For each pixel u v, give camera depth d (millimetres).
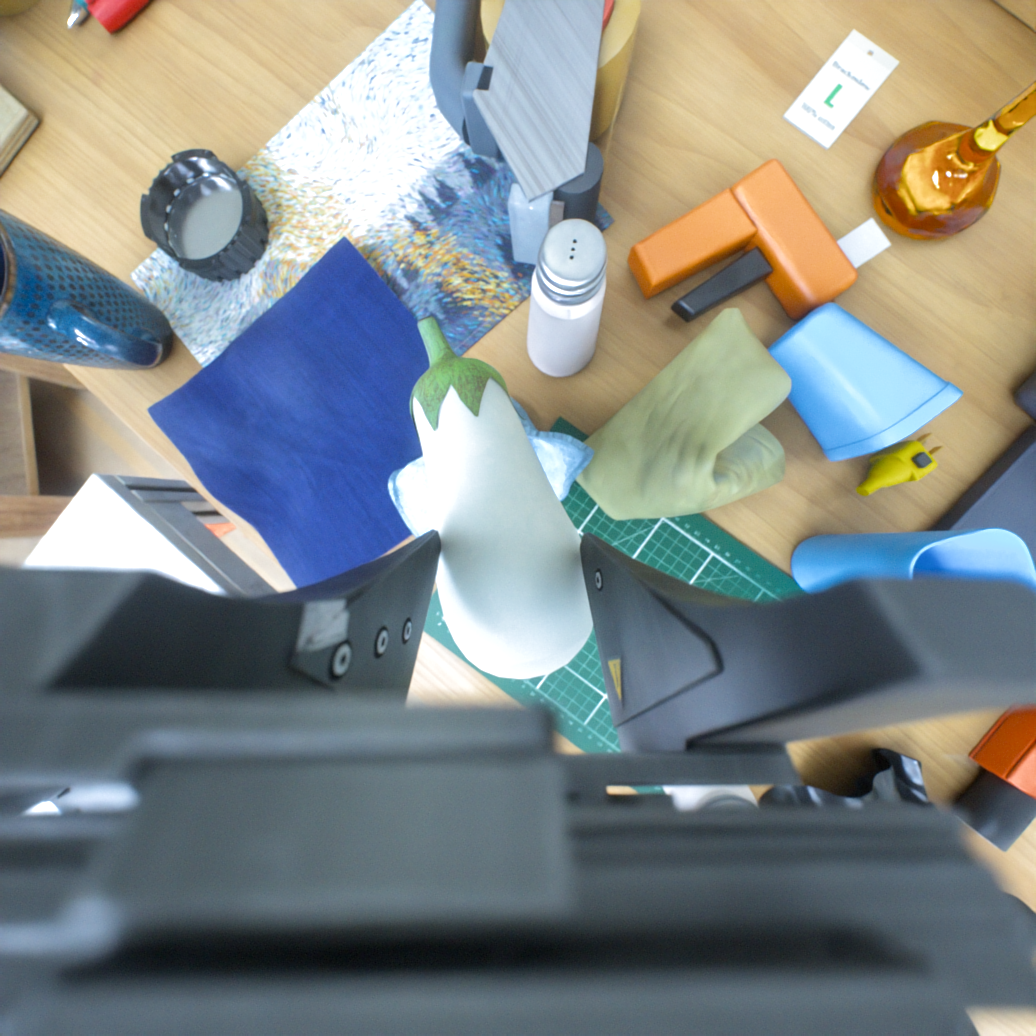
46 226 321
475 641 139
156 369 315
